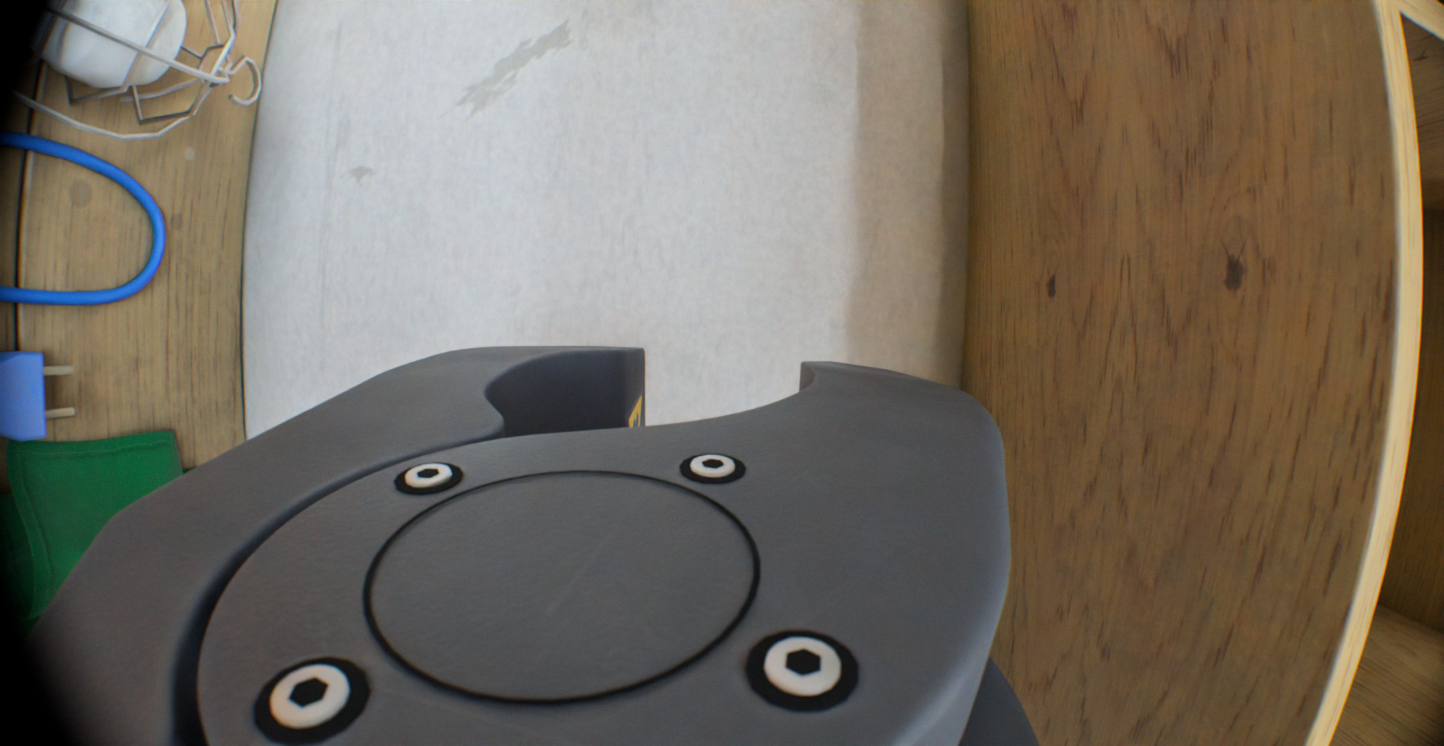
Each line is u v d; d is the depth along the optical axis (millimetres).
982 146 294
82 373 175
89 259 175
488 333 304
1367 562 84
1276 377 114
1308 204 103
